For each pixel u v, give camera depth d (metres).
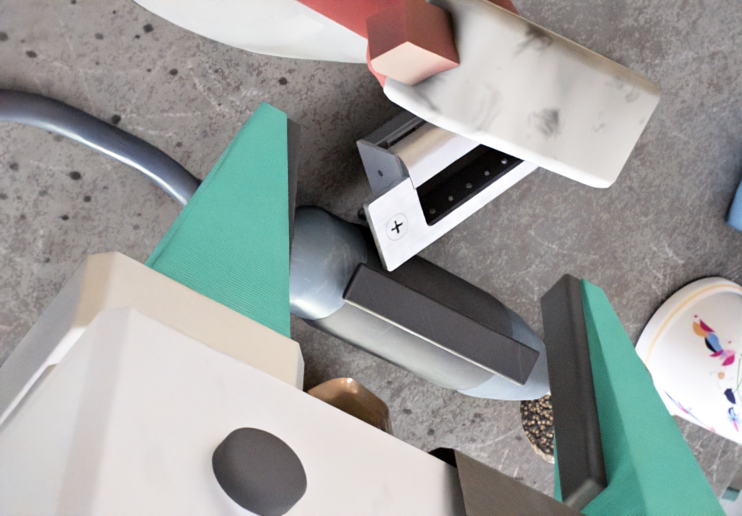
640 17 0.768
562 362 0.179
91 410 0.108
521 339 0.746
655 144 0.810
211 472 0.109
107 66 0.623
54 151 0.626
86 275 0.133
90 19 0.611
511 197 0.770
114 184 0.647
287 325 0.145
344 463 0.117
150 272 0.135
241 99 0.663
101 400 0.109
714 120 0.826
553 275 0.809
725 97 0.824
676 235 0.847
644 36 0.774
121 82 0.630
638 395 0.175
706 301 0.860
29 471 0.111
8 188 0.622
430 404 0.799
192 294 0.136
